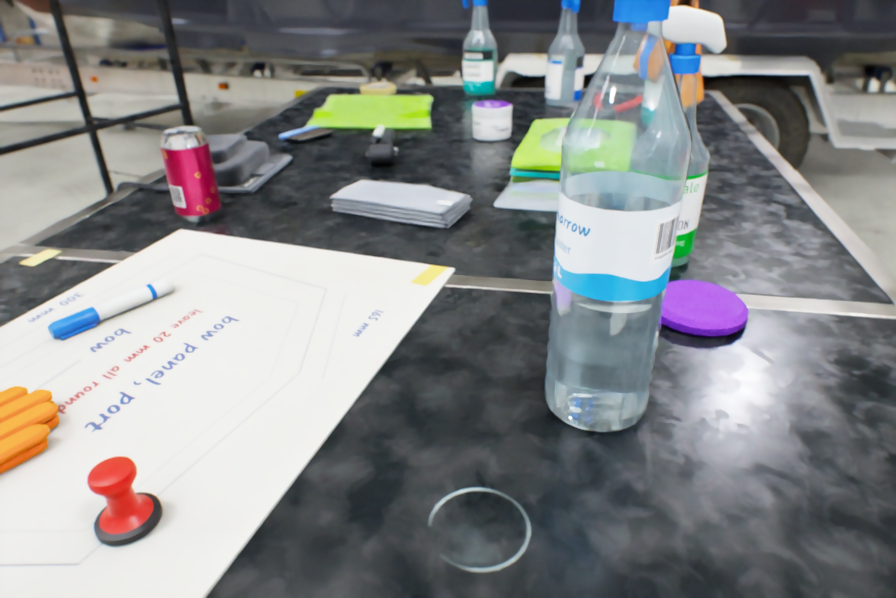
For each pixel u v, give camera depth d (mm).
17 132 4851
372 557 407
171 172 886
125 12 3278
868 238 2787
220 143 1103
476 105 1285
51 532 426
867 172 3584
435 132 1361
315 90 1811
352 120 1459
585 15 2815
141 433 513
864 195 3260
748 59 2784
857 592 378
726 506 438
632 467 472
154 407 543
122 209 983
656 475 465
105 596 383
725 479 460
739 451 485
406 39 3030
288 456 486
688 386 558
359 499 450
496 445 496
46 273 787
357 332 643
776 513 431
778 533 417
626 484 457
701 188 725
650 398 544
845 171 3608
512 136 1318
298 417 527
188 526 428
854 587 381
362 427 519
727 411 527
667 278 455
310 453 489
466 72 1667
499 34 2927
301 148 1271
